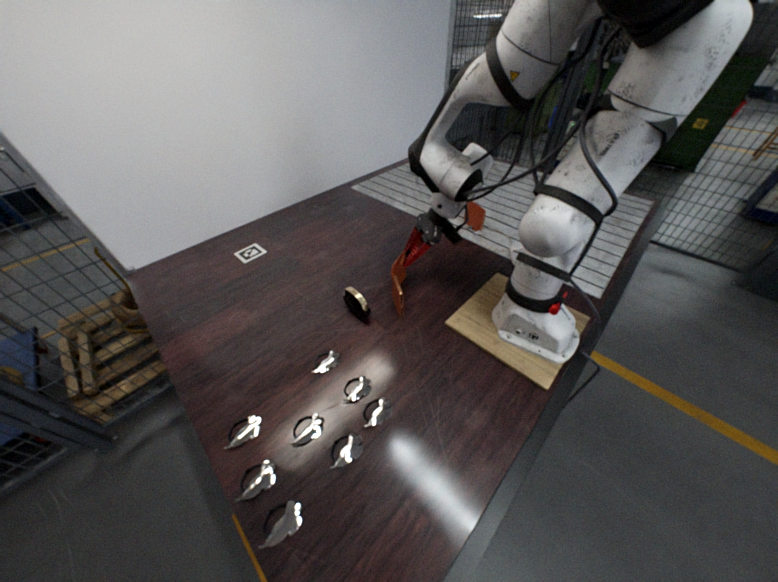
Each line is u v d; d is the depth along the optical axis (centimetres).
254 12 90.1
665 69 32.4
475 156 63.2
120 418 138.3
